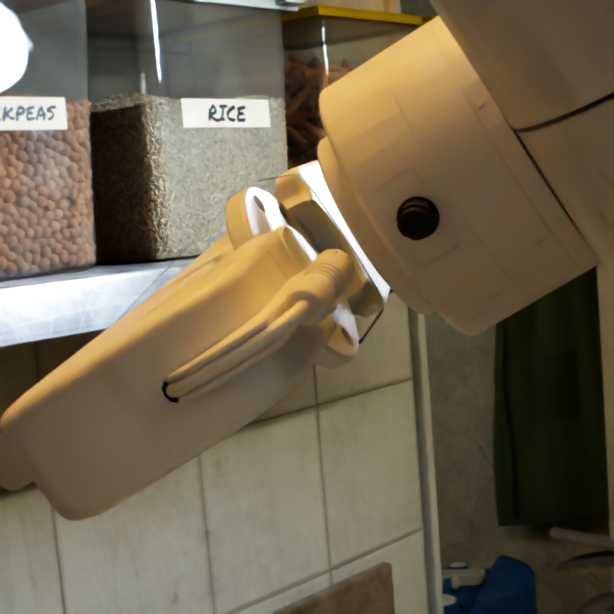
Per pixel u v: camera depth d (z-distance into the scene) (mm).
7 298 750
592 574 2837
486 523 3000
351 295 423
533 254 347
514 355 2833
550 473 2800
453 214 340
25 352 1139
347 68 1171
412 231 334
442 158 338
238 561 1359
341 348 387
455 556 3066
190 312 307
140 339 308
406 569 1609
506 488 2875
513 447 2860
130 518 1237
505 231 341
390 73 353
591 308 2710
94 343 357
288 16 1089
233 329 310
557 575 2894
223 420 310
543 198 336
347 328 404
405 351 1611
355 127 350
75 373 311
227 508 1347
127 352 308
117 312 820
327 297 308
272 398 312
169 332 307
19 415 315
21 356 1135
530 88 257
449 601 2424
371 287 427
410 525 1616
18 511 1129
